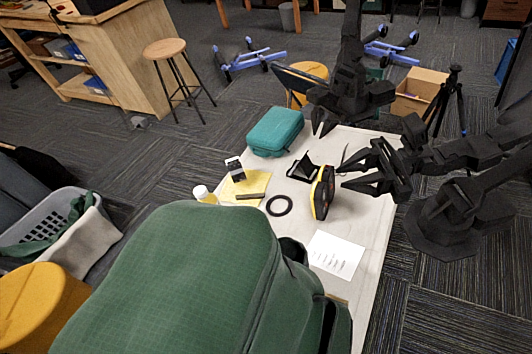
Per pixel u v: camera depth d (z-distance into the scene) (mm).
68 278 1198
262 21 3876
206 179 2027
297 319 418
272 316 369
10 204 1558
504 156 1830
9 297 1132
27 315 1079
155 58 2004
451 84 1311
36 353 1147
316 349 467
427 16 3558
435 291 1410
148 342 241
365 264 744
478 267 1468
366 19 3645
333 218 844
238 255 308
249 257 312
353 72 785
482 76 2599
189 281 276
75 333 242
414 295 1403
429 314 1342
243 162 1031
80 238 1540
